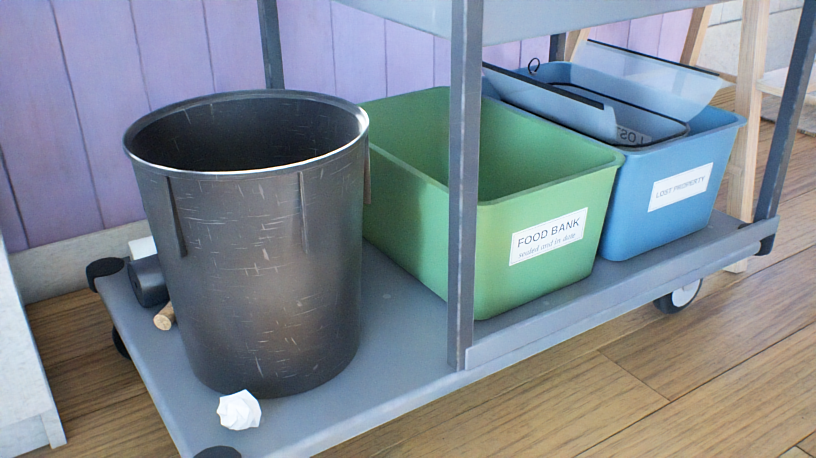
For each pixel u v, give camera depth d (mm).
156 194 670
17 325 811
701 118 1081
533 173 1047
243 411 717
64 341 1115
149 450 914
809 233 1386
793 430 929
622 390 1001
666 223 1029
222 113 833
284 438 725
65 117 1129
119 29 1122
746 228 1035
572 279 958
